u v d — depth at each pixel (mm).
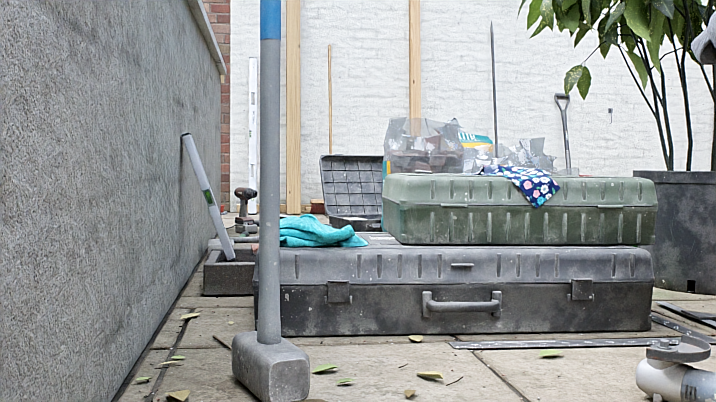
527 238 1652
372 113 5506
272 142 1138
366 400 1138
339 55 5445
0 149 641
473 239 1648
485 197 1641
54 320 803
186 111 2231
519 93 5662
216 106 3704
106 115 1072
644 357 1412
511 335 1586
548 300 1594
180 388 1189
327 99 5453
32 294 728
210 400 1130
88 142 953
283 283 1523
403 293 1555
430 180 1636
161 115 1661
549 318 1599
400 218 1645
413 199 1629
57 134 815
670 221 2139
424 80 5547
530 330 1597
